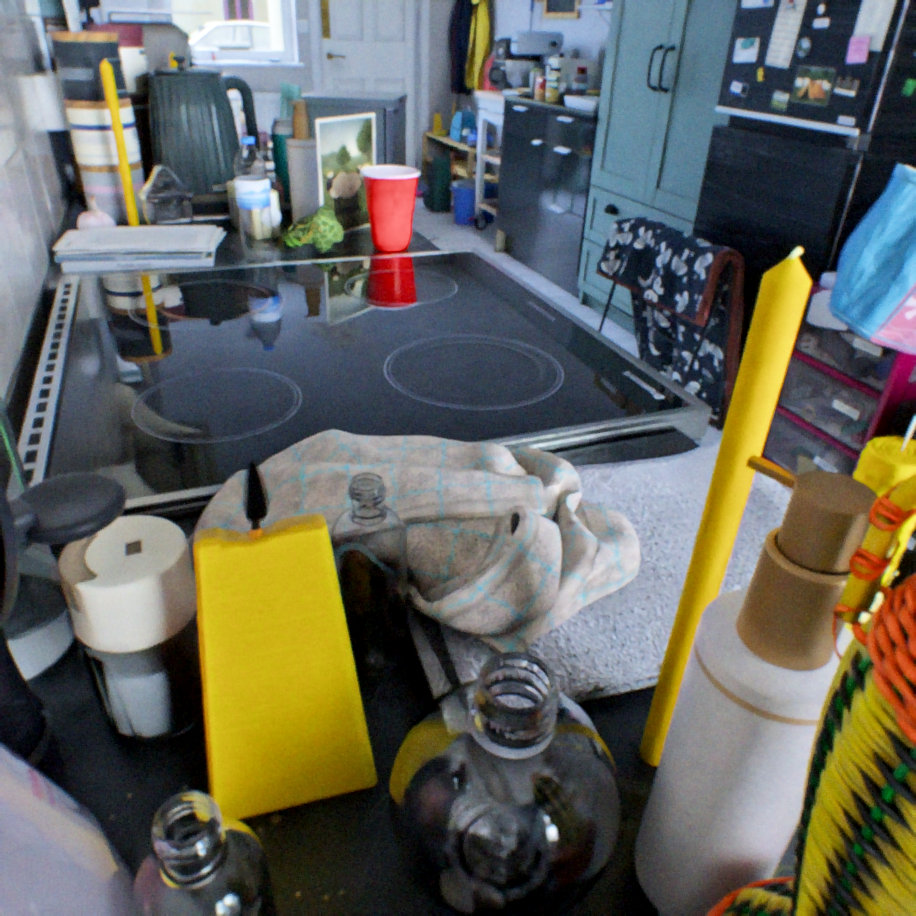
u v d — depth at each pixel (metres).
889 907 0.152
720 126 2.447
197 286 0.961
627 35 3.020
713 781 0.258
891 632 0.153
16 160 0.940
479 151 4.767
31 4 1.331
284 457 0.530
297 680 0.319
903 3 1.829
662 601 0.449
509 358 0.787
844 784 0.160
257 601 0.298
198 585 0.288
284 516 0.459
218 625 0.296
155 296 0.922
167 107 1.259
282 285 0.976
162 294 0.929
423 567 0.419
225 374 0.728
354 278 1.012
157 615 0.334
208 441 0.613
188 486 0.553
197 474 0.568
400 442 0.535
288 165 1.279
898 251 1.422
